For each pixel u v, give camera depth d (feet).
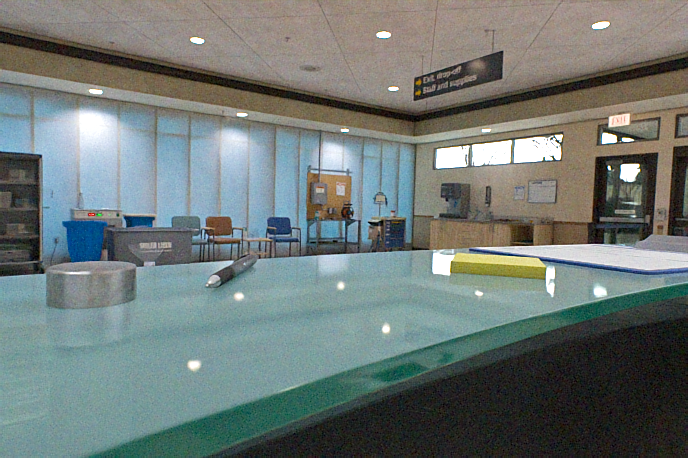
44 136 22.947
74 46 21.154
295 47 20.739
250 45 20.668
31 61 20.286
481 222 30.478
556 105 25.241
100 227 17.102
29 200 21.746
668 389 1.966
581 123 27.041
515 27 17.907
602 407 1.708
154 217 24.449
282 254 31.244
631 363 1.806
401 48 20.489
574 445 1.614
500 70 17.929
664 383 1.947
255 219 29.929
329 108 29.658
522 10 16.401
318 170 32.182
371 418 1.022
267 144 30.130
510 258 1.375
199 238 26.698
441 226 33.129
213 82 24.944
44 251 23.210
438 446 1.183
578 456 1.632
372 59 22.100
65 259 23.757
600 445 1.713
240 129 28.970
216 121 28.022
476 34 18.681
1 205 20.990
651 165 24.389
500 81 25.339
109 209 23.559
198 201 27.639
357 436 0.996
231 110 26.480
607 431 1.736
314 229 32.709
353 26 18.156
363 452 1.011
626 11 16.389
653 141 24.045
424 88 21.288
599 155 26.219
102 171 24.524
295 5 16.424
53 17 18.380
